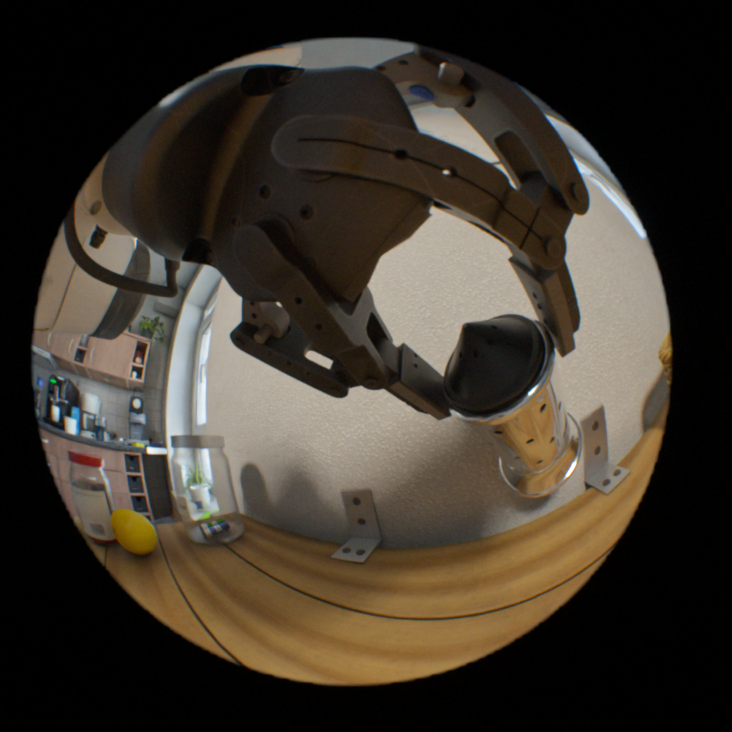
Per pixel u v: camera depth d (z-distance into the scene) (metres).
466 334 0.059
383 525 0.164
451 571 0.074
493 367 0.051
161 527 0.119
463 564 0.076
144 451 0.615
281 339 0.077
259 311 0.069
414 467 0.168
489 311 0.161
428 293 0.199
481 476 0.132
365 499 0.180
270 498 0.255
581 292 0.097
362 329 0.060
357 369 0.068
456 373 0.067
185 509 0.136
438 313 0.189
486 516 0.116
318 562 0.125
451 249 0.193
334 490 0.204
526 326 0.050
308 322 0.051
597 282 0.079
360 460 0.198
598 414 0.071
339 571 0.108
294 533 0.196
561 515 0.054
